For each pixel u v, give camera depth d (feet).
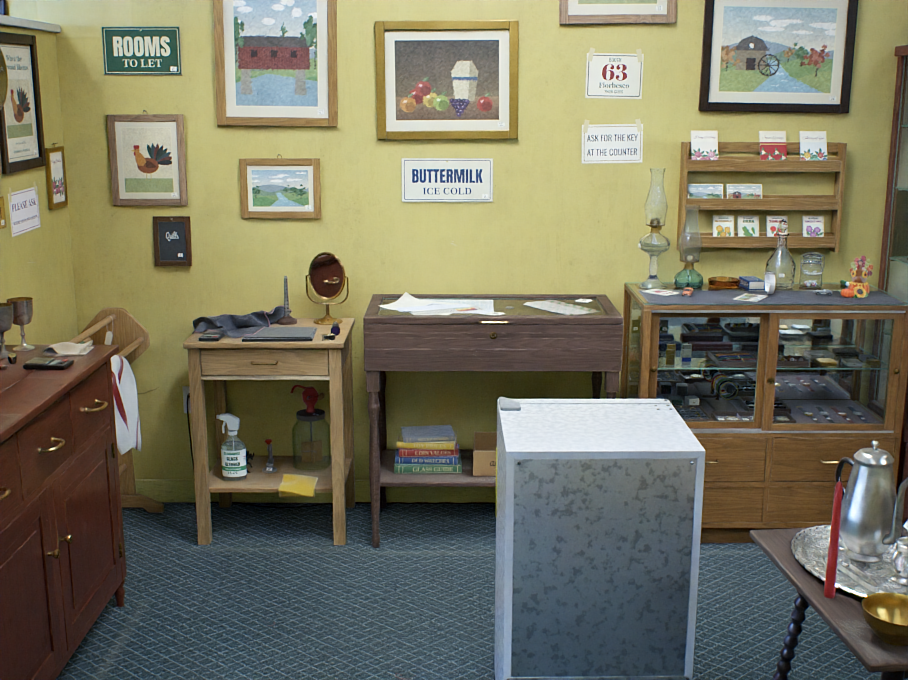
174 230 13.992
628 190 13.945
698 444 8.571
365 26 13.469
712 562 12.970
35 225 12.840
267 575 12.591
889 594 6.559
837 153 13.815
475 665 10.619
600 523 8.545
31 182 12.720
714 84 13.626
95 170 13.844
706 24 13.419
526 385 14.520
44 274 13.137
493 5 13.422
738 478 13.202
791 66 13.582
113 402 11.365
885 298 13.059
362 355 14.413
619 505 8.513
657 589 8.679
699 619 11.557
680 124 13.762
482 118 13.703
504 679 8.838
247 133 13.753
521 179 13.906
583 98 13.682
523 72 13.606
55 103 13.478
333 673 10.462
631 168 13.883
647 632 8.762
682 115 13.737
